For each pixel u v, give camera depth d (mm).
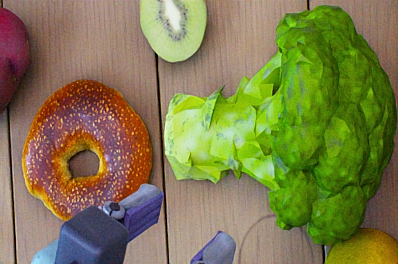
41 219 766
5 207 768
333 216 639
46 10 770
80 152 765
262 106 674
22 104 770
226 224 753
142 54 763
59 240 403
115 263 411
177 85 760
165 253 757
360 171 633
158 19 725
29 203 767
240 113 685
